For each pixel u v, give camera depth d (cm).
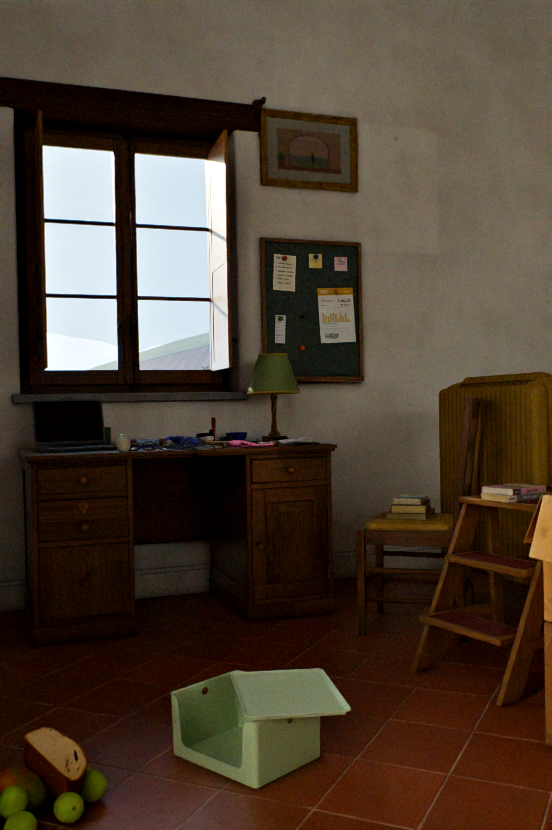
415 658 291.0
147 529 407.2
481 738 231.3
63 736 199.2
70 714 255.8
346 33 449.5
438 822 185.2
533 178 491.4
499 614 310.8
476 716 247.5
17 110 393.8
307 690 223.6
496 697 263.2
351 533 452.2
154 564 415.2
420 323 466.0
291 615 367.8
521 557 345.8
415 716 248.4
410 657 306.6
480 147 478.8
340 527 449.9
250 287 431.6
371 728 239.8
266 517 364.9
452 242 472.8
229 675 241.0
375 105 455.7
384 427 458.7
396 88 460.0
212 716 235.6
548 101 494.8
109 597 341.0
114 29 406.9
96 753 226.2
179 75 418.2
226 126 426.1
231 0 427.2
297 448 366.3
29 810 190.1
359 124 452.4
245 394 427.9
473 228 477.5
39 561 331.2
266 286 433.4
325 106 445.5
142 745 231.0
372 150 455.2
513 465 349.5
